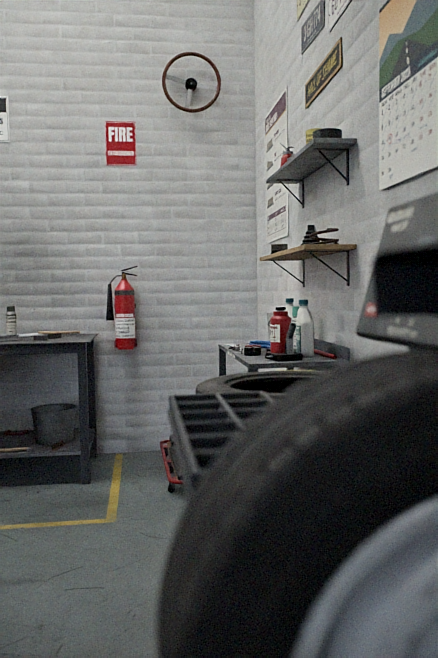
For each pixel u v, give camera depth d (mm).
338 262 2531
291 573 514
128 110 4103
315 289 2873
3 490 3454
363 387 567
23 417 4136
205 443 979
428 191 1734
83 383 3498
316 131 2332
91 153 4089
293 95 3185
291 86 3220
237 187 4232
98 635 1975
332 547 521
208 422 1079
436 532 584
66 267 4113
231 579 510
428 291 760
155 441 4265
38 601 2200
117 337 4062
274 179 2997
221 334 4280
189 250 4216
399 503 529
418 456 521
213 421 1082
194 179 4190
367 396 539
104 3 4042
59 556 2574
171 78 4067
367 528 527
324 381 644
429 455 523
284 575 513
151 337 4217
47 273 4099
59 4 4006
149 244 4177
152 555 2569
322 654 586
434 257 742
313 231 2510
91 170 4095
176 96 4140
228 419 1162
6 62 3984
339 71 2460
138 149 4128
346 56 2376
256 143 4199
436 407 525
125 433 4233
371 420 520
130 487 3470
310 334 2455
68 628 2020
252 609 510
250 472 554
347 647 565
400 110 1874
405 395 526
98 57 4058
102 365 4184
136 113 4112
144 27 4085
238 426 1046
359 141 2259
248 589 510
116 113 4094
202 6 4127
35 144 4038
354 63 2292
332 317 2629
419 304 760
